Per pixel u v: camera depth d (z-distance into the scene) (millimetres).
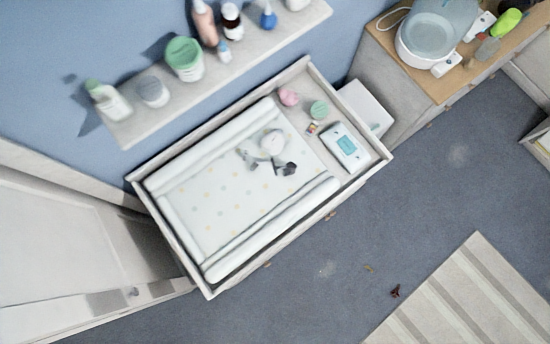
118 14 723
